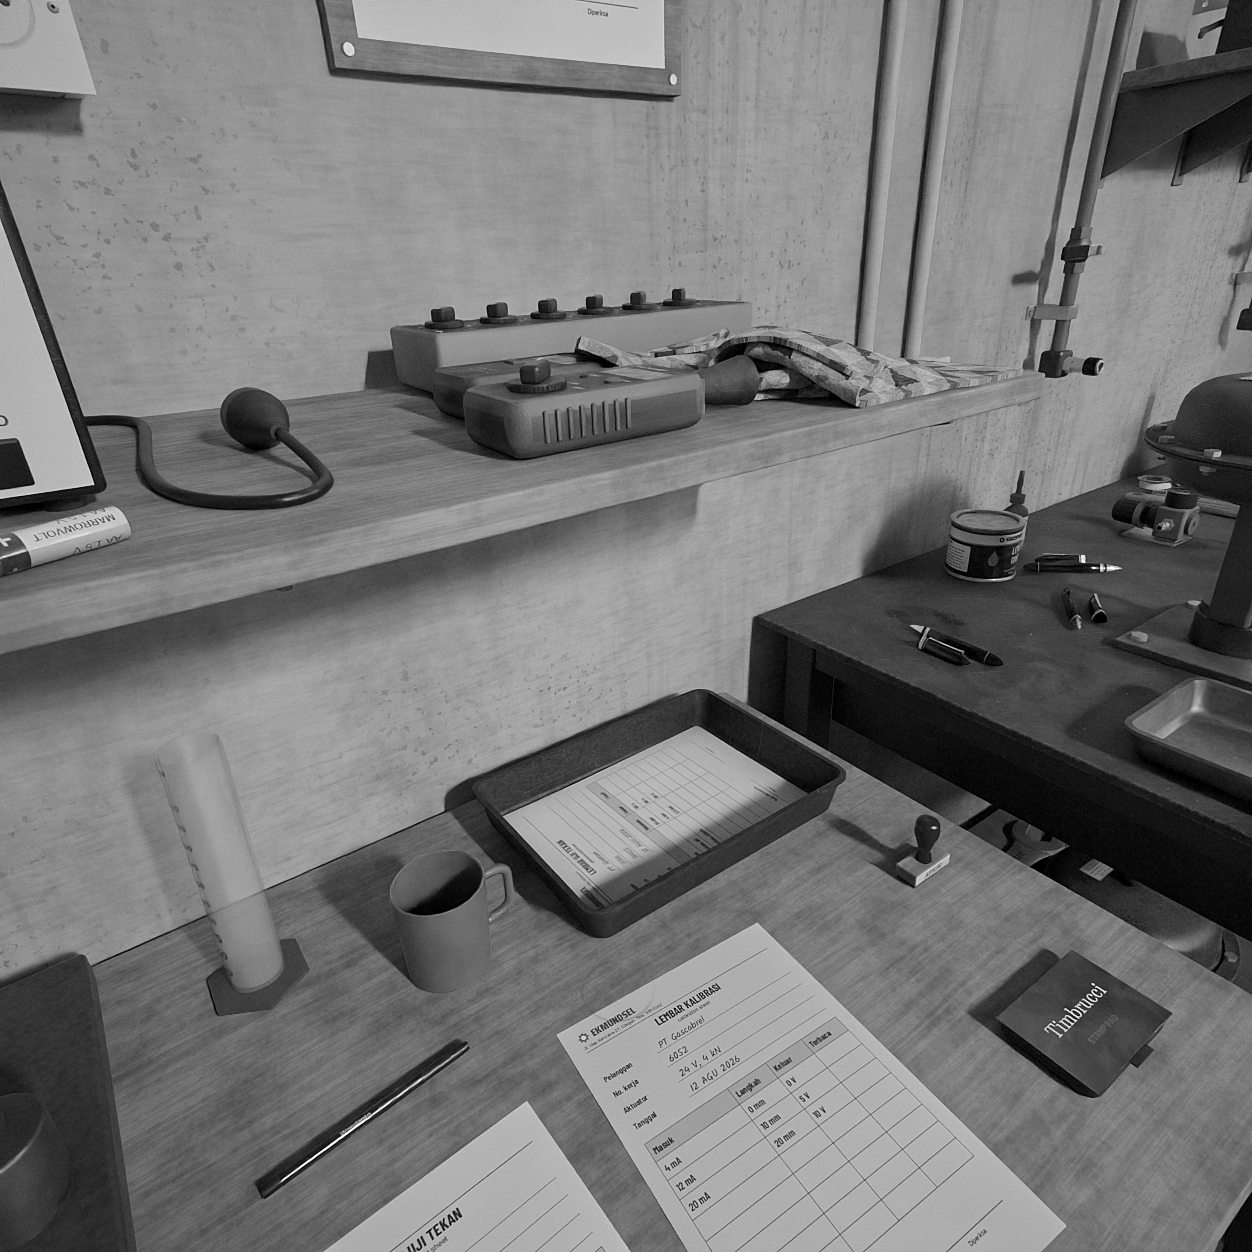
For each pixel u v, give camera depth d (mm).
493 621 895
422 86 685
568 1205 551
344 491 415
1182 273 1541
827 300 1035
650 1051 648
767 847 855
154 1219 558
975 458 1348
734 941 743
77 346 608
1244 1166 565
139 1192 574
